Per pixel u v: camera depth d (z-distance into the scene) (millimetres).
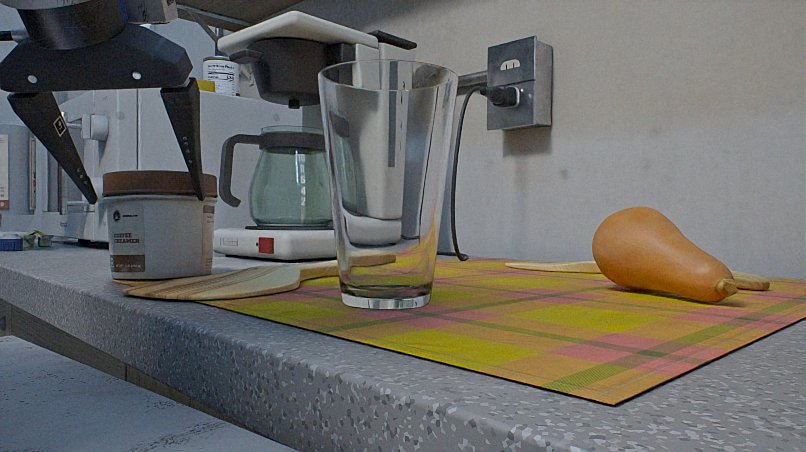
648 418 172
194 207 515
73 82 420
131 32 413
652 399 190
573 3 819
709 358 242
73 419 248
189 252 513
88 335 434
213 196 545
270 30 748
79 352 585
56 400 273
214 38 1377
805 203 625
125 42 403
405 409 193
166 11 454
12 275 618
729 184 677
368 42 806
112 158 911
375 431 204
